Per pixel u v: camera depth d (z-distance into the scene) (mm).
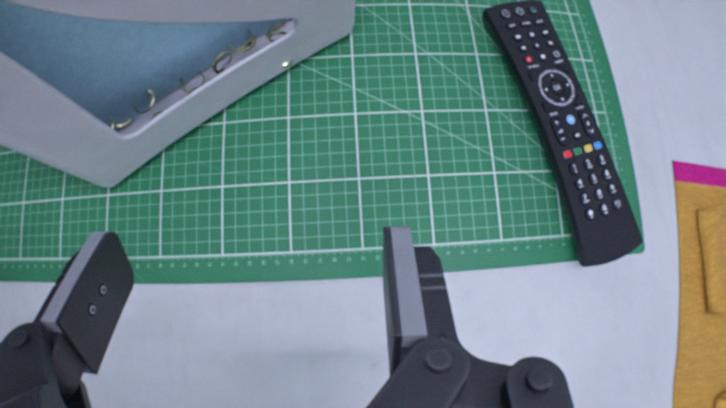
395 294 92
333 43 330
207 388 286
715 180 318
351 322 297
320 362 291
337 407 286
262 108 320
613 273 305
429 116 320
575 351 294
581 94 303
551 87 302
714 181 318
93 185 307
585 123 298
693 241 308
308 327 295
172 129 287
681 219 311
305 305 298
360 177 311
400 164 313
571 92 302
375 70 326
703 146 326
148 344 290
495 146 317
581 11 343
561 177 294
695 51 345
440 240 304
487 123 320
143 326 292
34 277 293
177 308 296
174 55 274
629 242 283
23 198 305
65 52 201
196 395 285
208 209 306
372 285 301
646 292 302
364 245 303
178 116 278
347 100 322
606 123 323
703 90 337
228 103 307
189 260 299
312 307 298
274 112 319
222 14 214
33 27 172
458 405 74
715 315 296
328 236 304
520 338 296
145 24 229
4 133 170
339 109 320
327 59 327
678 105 332
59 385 82
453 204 309
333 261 301
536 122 308
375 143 316
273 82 323
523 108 323
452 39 333
